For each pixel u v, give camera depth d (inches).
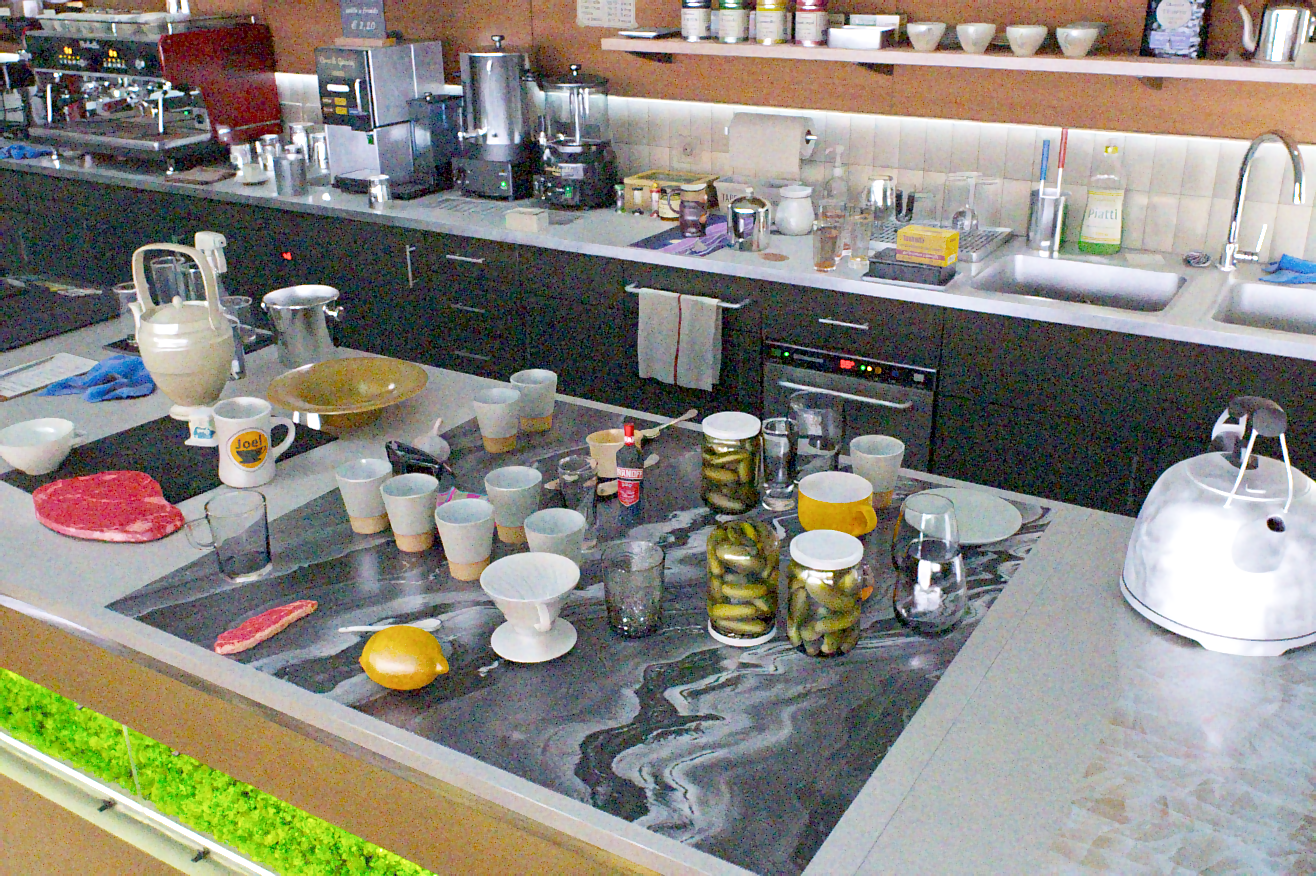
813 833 47.37
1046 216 125.08
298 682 57.24
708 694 55.86
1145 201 124.45
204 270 83.37
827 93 137.60
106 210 175.75
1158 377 106.41
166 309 85.56
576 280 135.90
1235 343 101.41
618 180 156.58
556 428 84.87
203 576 66.58
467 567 65.23
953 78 129.74
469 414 87.68
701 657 58.63
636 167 154.51
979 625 60.98
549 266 137.21
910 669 57.44
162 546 69.99
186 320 84.41
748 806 48.85
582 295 136.18
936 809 48.63
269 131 181.63
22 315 102.50
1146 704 54.70
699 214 132.36
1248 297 115.16
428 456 77.85
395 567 67.17
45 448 77.34
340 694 56.31
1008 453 116.13
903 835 47.30
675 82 147.09
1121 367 107.78
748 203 126.38
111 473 77.24
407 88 154.76
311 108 179.77
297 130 175.06
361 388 89.22
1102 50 119.06
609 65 151.03
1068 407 111.53
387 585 65.38
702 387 129.10
